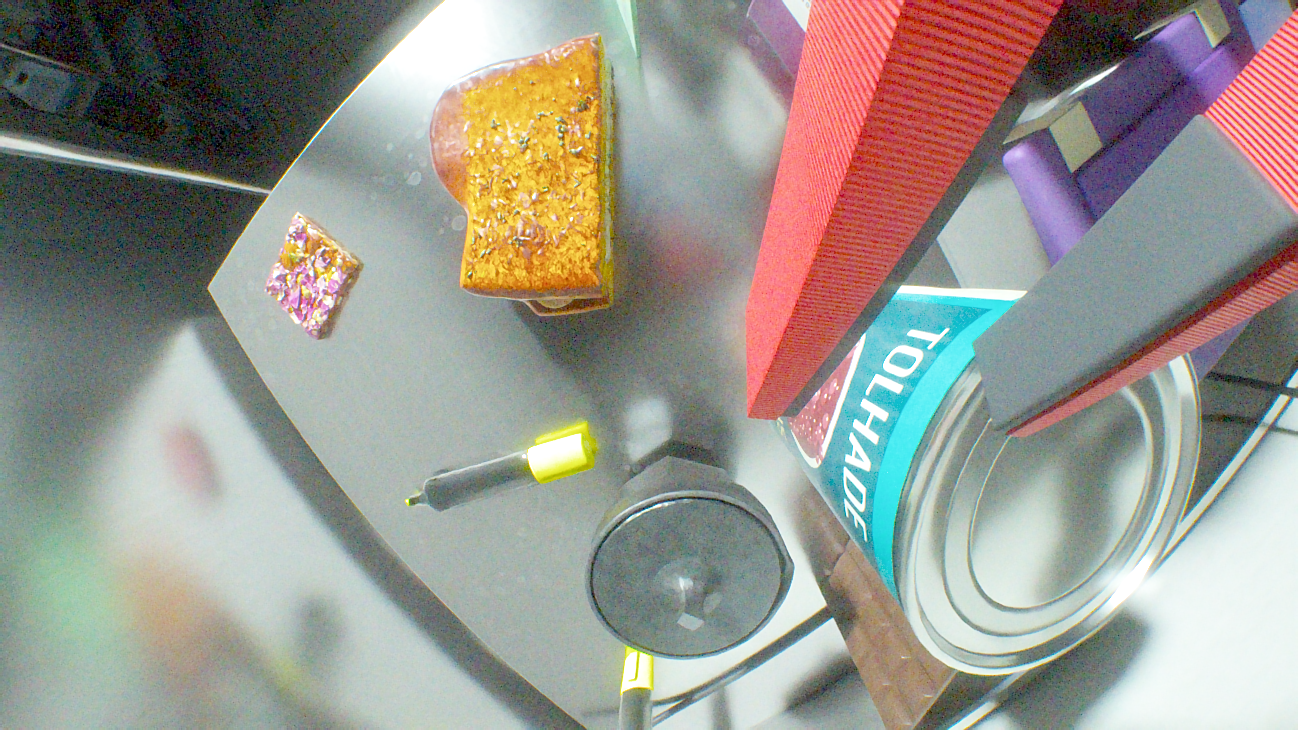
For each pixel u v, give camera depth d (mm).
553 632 282
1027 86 215
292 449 276
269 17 1051
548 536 270
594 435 258
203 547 178
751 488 260
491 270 195
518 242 193
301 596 213
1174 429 82
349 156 239
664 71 227
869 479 107
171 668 128
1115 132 124
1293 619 105
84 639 104
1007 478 84
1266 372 171
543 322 250
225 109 947
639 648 189
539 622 281
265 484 239
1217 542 160
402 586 285
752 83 226
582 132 189
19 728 68
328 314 248
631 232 241
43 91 522
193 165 322
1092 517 86
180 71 883
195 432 212
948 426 81
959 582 89
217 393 242
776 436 255
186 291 256
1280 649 102
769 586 182
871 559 112
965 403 79
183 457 196
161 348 216
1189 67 115
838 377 141
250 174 402
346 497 295
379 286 250
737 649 279
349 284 251
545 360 253
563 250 193
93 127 223
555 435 259
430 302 251
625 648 281
